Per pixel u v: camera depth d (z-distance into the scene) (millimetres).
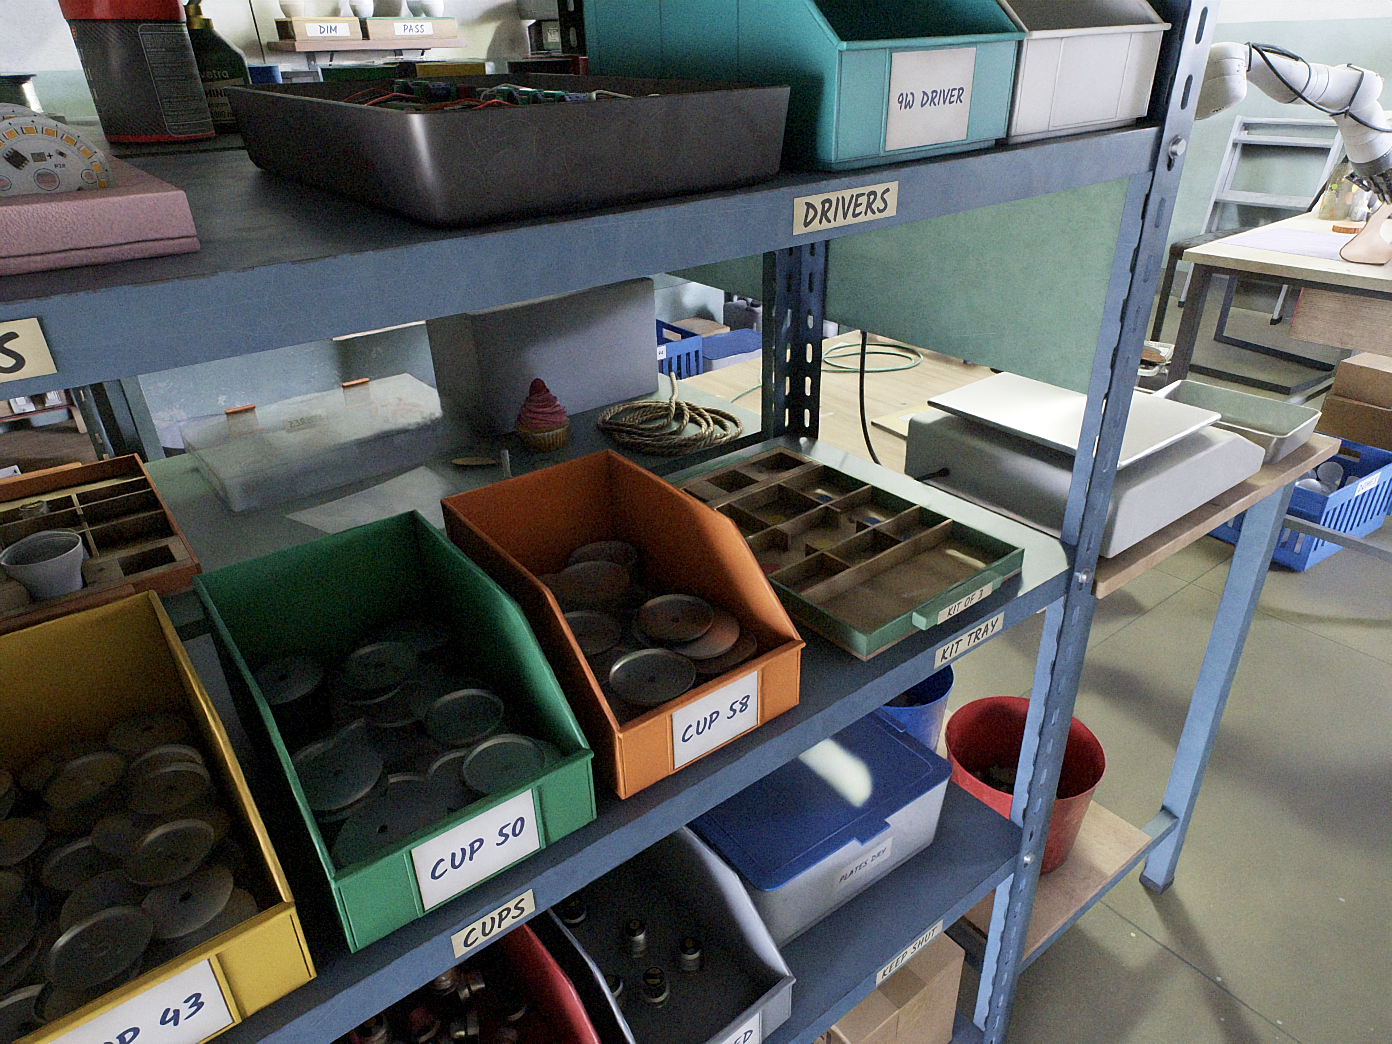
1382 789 1721
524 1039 802
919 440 1034
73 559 773
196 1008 440
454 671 697
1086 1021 1337
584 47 1218
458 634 680
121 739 576
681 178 436
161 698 615
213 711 481
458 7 2594
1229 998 1366
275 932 452
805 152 507
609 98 432
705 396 1228
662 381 1284
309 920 515
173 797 541
